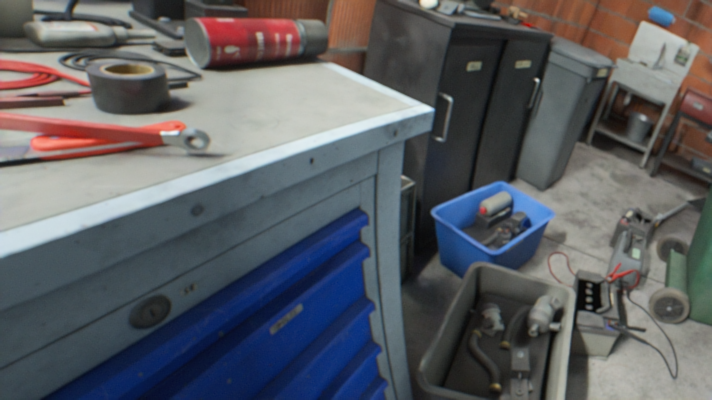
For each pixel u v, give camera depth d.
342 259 0.352
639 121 3.214
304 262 0.271
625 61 2.903
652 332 1.517
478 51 1.074
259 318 0.222
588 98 2.034
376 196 0.408
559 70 1.760
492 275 1.075
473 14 1.020
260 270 0.219
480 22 0.995
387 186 0.426
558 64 1.733
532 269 1.477
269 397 0.234
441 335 0.756
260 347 0.229
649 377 1.280
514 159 1.977
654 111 3.646
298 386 0.277
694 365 1.451
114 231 0.081
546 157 1.975
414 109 0.427
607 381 1.170
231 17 0.270
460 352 0.821
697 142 3.817
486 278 1.072
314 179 0.276
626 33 3.290
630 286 1.670
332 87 0.348
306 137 0.250
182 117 0.155
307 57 0.370
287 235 0.253
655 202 2.794
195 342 0.142
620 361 1.284
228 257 0.180
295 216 0.260
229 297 0.179
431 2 0.808
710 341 1.643
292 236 0.261
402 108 0.410
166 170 0.121
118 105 0.108
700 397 1.302
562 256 1.667
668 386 1.283
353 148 0.311
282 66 0.312
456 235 1.104
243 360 0.206
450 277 1.177
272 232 0.231
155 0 0.180
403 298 0.974
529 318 0.979
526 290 1.132
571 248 1.761
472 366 0.803
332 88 0.346
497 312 1.006
